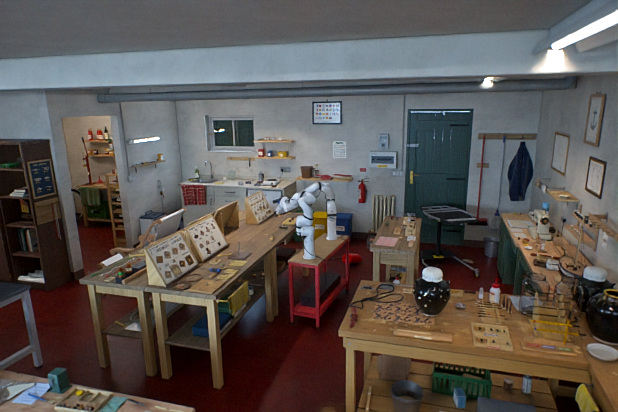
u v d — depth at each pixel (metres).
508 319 2.564
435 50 1.821
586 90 3.963
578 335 2.308
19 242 5.216
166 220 4.723
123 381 3.429
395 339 2.386
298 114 6.693
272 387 3.328
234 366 3.601
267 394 3.249
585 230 3.779
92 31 1.610
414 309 2.696
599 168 3.509
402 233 4.465
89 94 5.474
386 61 1.887
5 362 3.322
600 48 1.658
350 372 2.540
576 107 4.231
